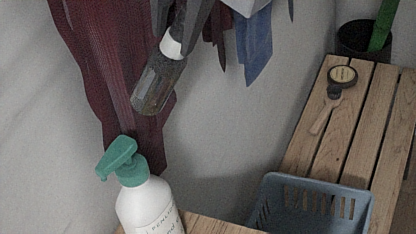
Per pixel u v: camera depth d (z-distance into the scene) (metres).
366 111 1.431
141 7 0.550
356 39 1.739
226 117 1.018
